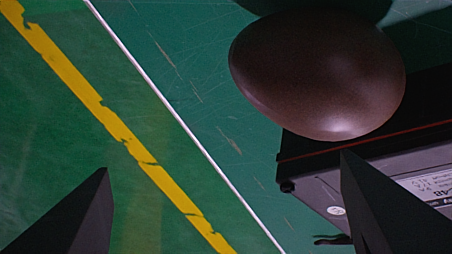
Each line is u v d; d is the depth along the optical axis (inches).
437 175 19.33
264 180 24.46
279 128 22.22
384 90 17.14
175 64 20.57
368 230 7.17
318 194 20.76
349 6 18.15
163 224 103.60
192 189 95.71
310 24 17.17
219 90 21.20
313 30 17.07
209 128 22.64
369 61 16.96
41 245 6.89
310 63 16.88
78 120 87.15
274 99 17.30
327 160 19.91
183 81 21.09
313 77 16.87
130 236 107.45
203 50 20.00
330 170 19.79
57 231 7.05
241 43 17.61
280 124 17.81
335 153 19.86
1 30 76.68
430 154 18.74
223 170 24.30
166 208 100.17
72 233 7.02
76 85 82.09
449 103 18.72
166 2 18.80
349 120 17.18
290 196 25.01
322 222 26.04
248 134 22.63
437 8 17.86
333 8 17.69
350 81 16.85
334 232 26.47
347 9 18.24
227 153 23.53
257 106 17.79
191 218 101.32
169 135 87.25
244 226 101.34
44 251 6.81
